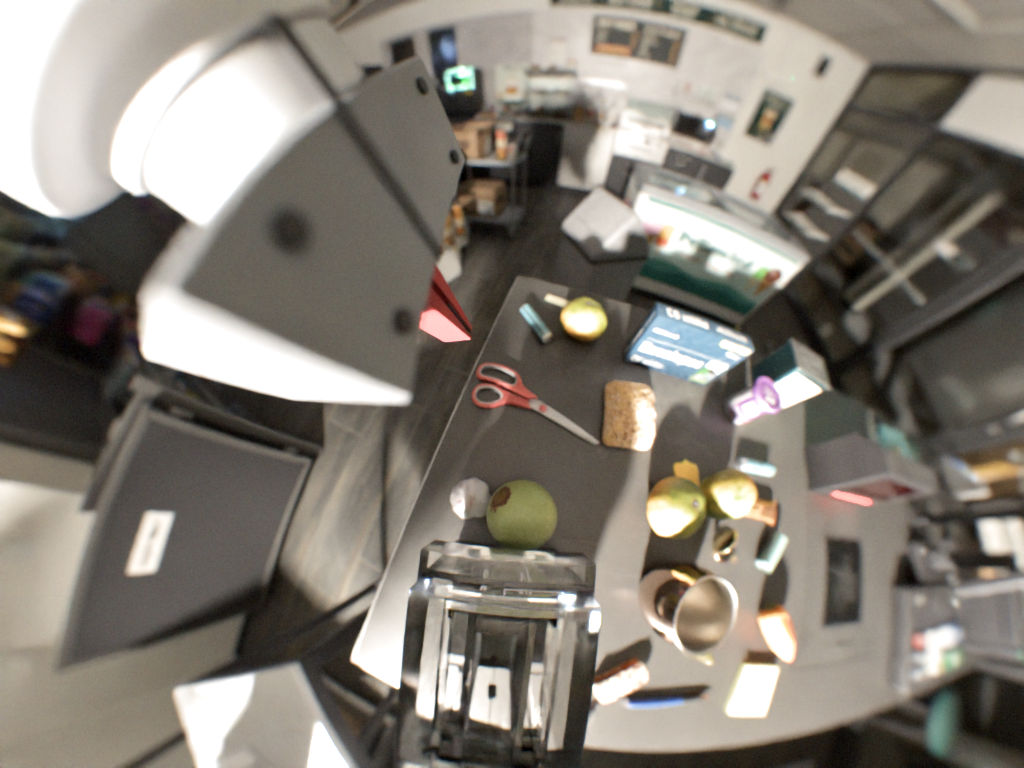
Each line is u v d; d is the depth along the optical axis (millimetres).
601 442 309
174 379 839
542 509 210
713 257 1163
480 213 1980
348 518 1022
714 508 210
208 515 502
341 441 1226
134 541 240
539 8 1114
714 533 233
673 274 1411
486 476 294
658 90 1535
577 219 1016
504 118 2084
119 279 1497
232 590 535
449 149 71
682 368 328
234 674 130
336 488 1097
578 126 1933
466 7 1188
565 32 1296
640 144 1854
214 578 472
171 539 353
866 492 158
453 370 1431
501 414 335
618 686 143
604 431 306
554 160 2394
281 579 822
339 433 1250
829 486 194
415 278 56
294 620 720
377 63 1855
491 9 1191
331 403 1345
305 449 1051
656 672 154
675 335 279
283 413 1315
